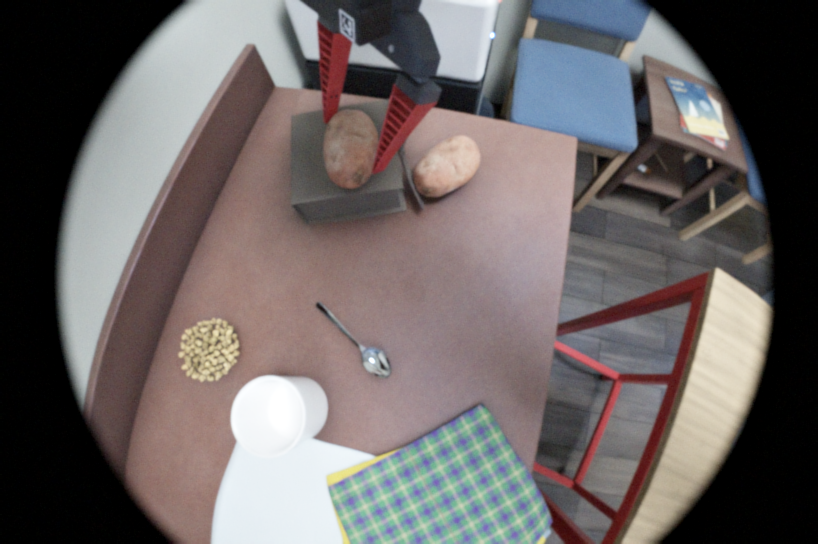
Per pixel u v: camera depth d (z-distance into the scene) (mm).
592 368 1235
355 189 396
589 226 1404
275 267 438
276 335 411
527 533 334
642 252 1362
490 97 1584
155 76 320
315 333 411
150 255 371
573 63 1065
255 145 497
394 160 406
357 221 453
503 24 1194
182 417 384
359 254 439
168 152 378
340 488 352
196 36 355
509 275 424
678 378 378
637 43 1076
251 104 486
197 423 382
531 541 335
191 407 388
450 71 523
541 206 451
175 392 393
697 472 323
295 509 351
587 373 1231
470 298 417
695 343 375
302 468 364
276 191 471
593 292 1320
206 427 380
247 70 452
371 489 351
